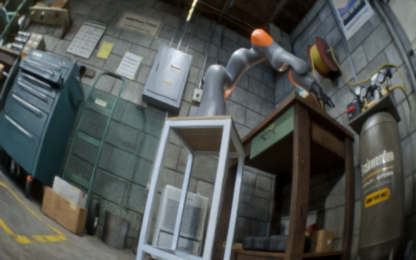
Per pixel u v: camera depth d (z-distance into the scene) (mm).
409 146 606
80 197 1063
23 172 1204
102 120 1708
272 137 1157
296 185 841
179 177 1807
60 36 1719
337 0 1477
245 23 2693
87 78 1763
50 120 1062
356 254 812
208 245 817
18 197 670
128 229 1373
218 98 1282
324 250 970
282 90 2384
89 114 1674
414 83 519
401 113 709
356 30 1208
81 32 1868
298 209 801
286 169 1401
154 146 1816
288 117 1043
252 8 2454
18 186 935
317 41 1405
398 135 533
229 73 1437
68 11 1766
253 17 2573
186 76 2020
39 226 565
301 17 2321
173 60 2020
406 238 435
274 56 1288
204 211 1472
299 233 766
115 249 1175
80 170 1497
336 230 1077
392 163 502
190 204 1455
